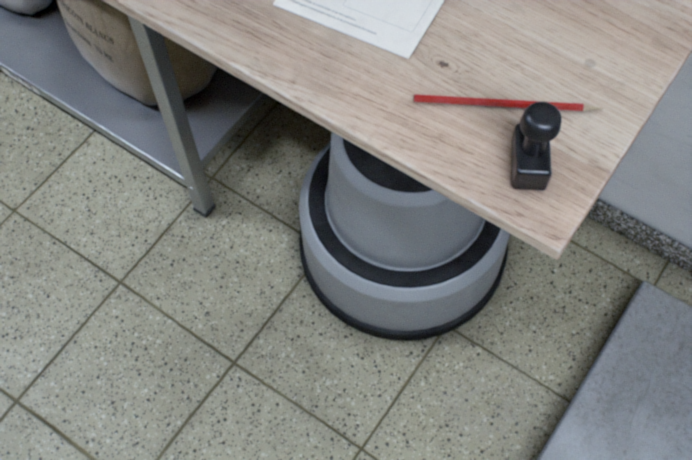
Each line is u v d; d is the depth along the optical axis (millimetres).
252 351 1747
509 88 823
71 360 1747
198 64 1797
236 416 1687
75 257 1853
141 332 1771
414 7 869
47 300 1808
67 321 1786
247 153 1965
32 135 2000
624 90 819
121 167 1955
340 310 1748
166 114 1579
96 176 1946
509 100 808
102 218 1896
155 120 1866
